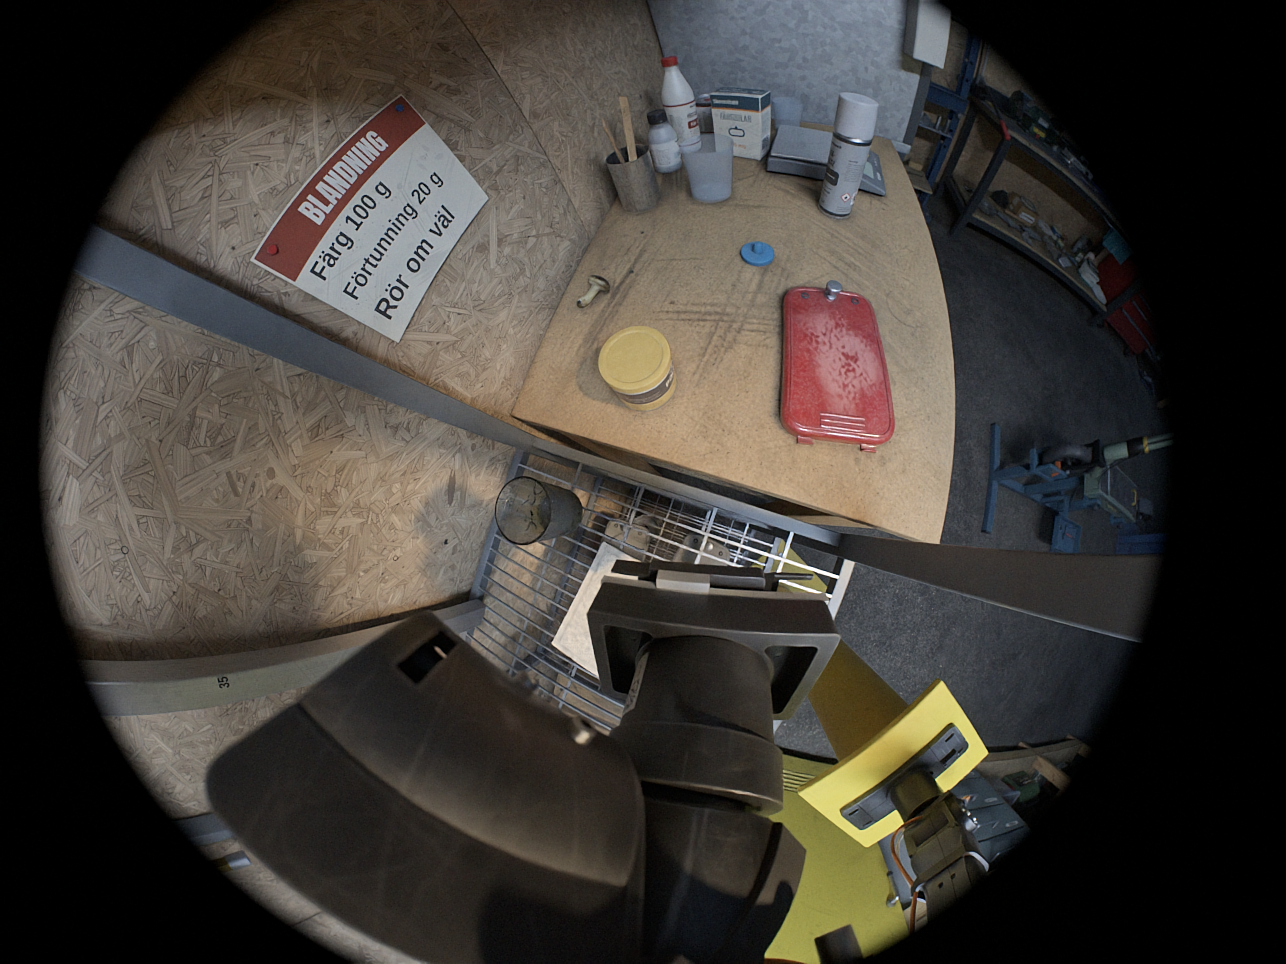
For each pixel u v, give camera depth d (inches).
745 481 11.31
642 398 11.83
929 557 5.00
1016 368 25.50
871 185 10.12
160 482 2.59
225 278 3.16
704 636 3.58
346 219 5.46
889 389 9.17
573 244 15.99
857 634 32.36
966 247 30.80
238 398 4.61
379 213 6.27
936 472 8.33
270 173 2.74
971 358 30.64
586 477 28.81
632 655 4.98
